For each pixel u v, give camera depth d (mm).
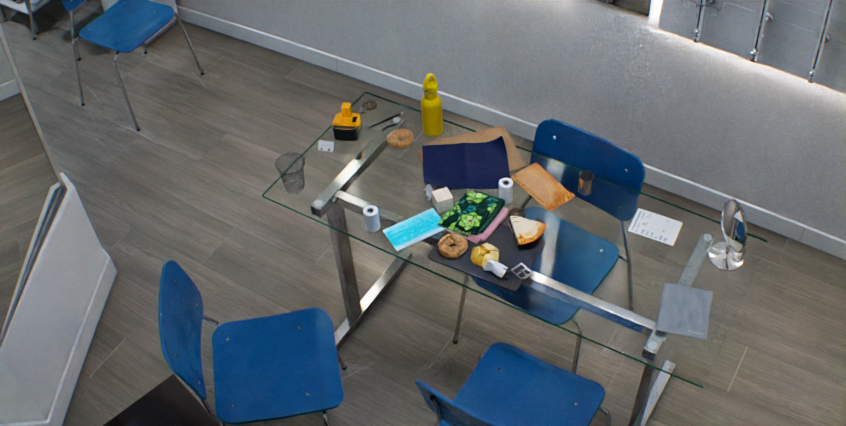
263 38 4607
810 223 3500
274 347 2783
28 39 4900
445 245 2628
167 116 4296
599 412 3075
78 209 3251
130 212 3841
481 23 3763
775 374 3137
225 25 4708
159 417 2166
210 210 3831
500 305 3425
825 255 3523
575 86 3722
